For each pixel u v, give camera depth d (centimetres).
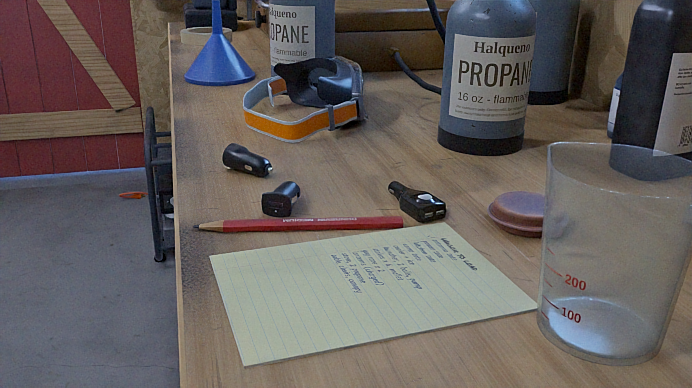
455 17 68.9
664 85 60.9
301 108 89.6
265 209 56.0
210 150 72.5
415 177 65.5
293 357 37.8
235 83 102.1
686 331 40.9
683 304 43.9
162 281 220.6
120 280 220.8
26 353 182.6
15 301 207.6
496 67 68.1
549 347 39.2
